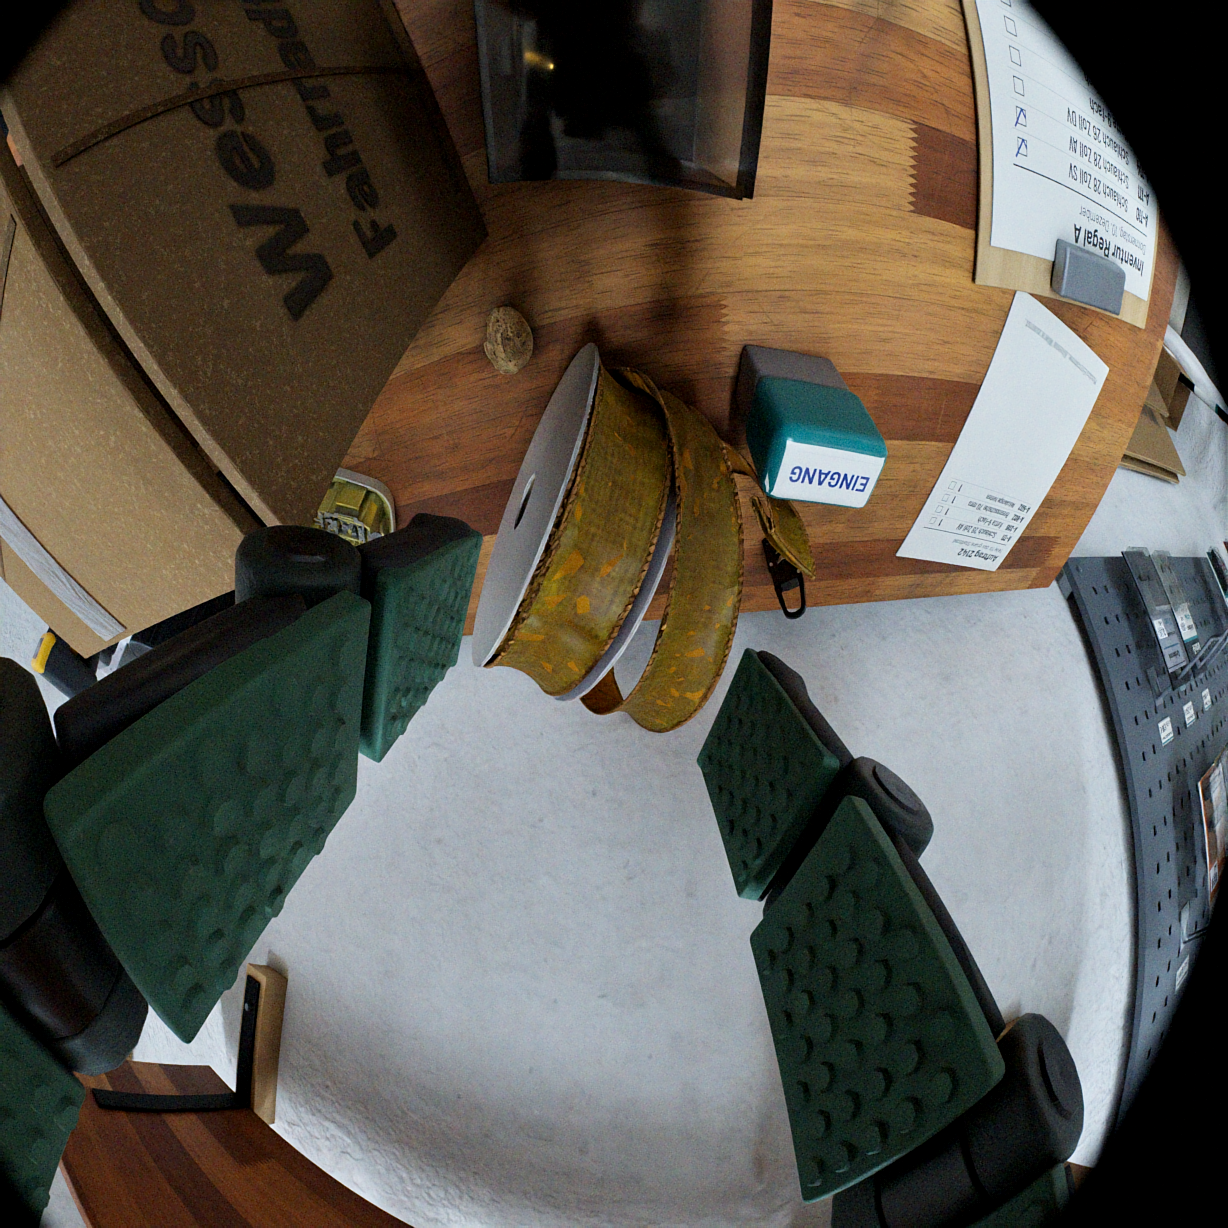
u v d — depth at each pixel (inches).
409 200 3.80
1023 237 2.60
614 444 5.57
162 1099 6.12
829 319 6.21
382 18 2.64
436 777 16.20
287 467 2.47
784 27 2.47
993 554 9.00
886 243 4.62
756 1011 9.12
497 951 12.25
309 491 2.68
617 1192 7.25
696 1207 6.34
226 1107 8.29
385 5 2.61
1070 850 5.73
